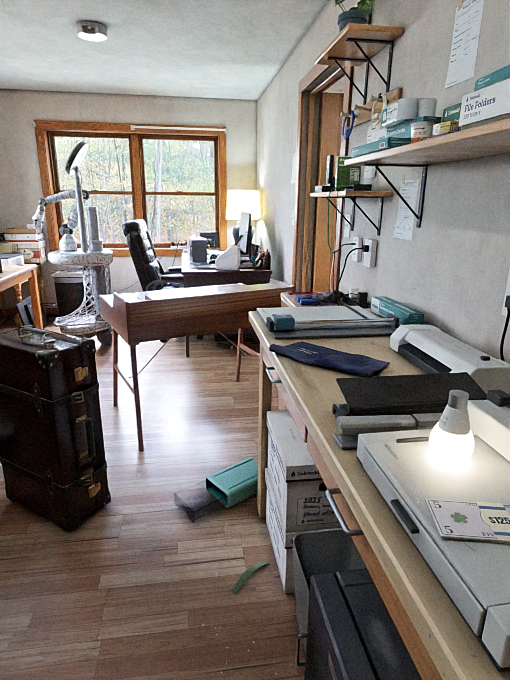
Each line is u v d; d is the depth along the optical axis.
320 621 0.942
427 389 0.880
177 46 3.211
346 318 1.598
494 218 1.201
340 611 0.925
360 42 1.749
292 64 3.299
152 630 1.417
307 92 3.039
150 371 3.565
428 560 0.519
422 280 1.580
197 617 1.463
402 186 1.700
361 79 2.052
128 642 1.377
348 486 0.685
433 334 1.223
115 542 1.780
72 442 1.753
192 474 2.228
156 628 1.424
